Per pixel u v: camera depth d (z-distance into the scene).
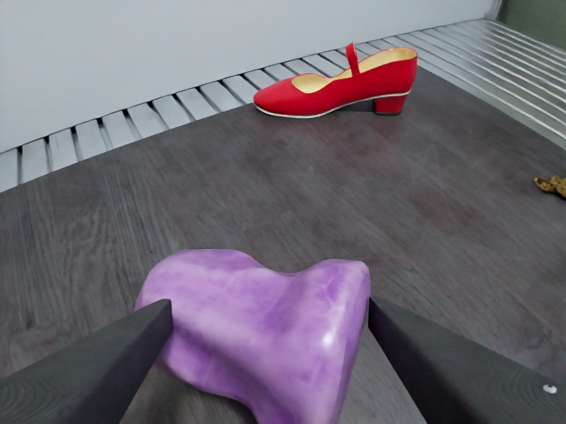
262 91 0.531
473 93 0.589
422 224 0.381
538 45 0.774
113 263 0.349
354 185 0.424
